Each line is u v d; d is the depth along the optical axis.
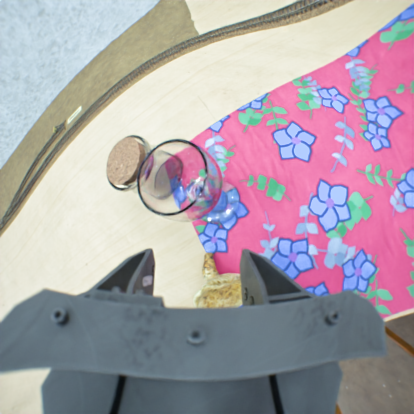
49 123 0.431
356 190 0.191
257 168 0.231
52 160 0.379
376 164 0.183
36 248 0.372
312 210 0.206
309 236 0.203
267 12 0.259
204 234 0.241
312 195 0.207
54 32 0.332
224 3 0.295
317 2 0.223
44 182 0.387
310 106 0.219
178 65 0.297
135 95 0.317
